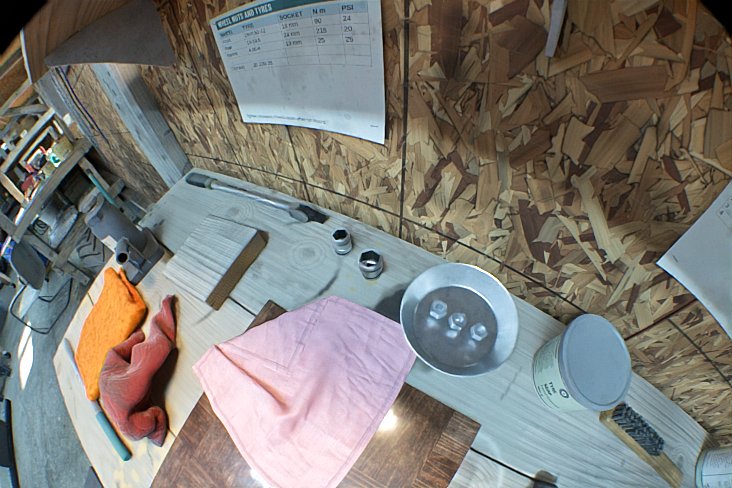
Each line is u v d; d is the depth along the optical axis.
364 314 0.356
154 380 0.332
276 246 0.413
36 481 0.817
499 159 0.224
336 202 0.447
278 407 0.295
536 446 0.276
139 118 0.375
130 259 0.400
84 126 0.532
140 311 0.355
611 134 0.129
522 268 0.334
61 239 1.243
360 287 0.374
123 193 1.585
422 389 0.315
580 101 0.125
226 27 0.175
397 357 0.331
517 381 0.311
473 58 0.146
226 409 0.308
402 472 0.276
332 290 0.374
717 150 0.055
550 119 0.157
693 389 0.231
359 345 0.339
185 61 0.246
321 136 0.321
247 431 0.299
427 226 0.378
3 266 2.319
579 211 0.212
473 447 0.285
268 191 0.472
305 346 0.340
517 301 0.354
